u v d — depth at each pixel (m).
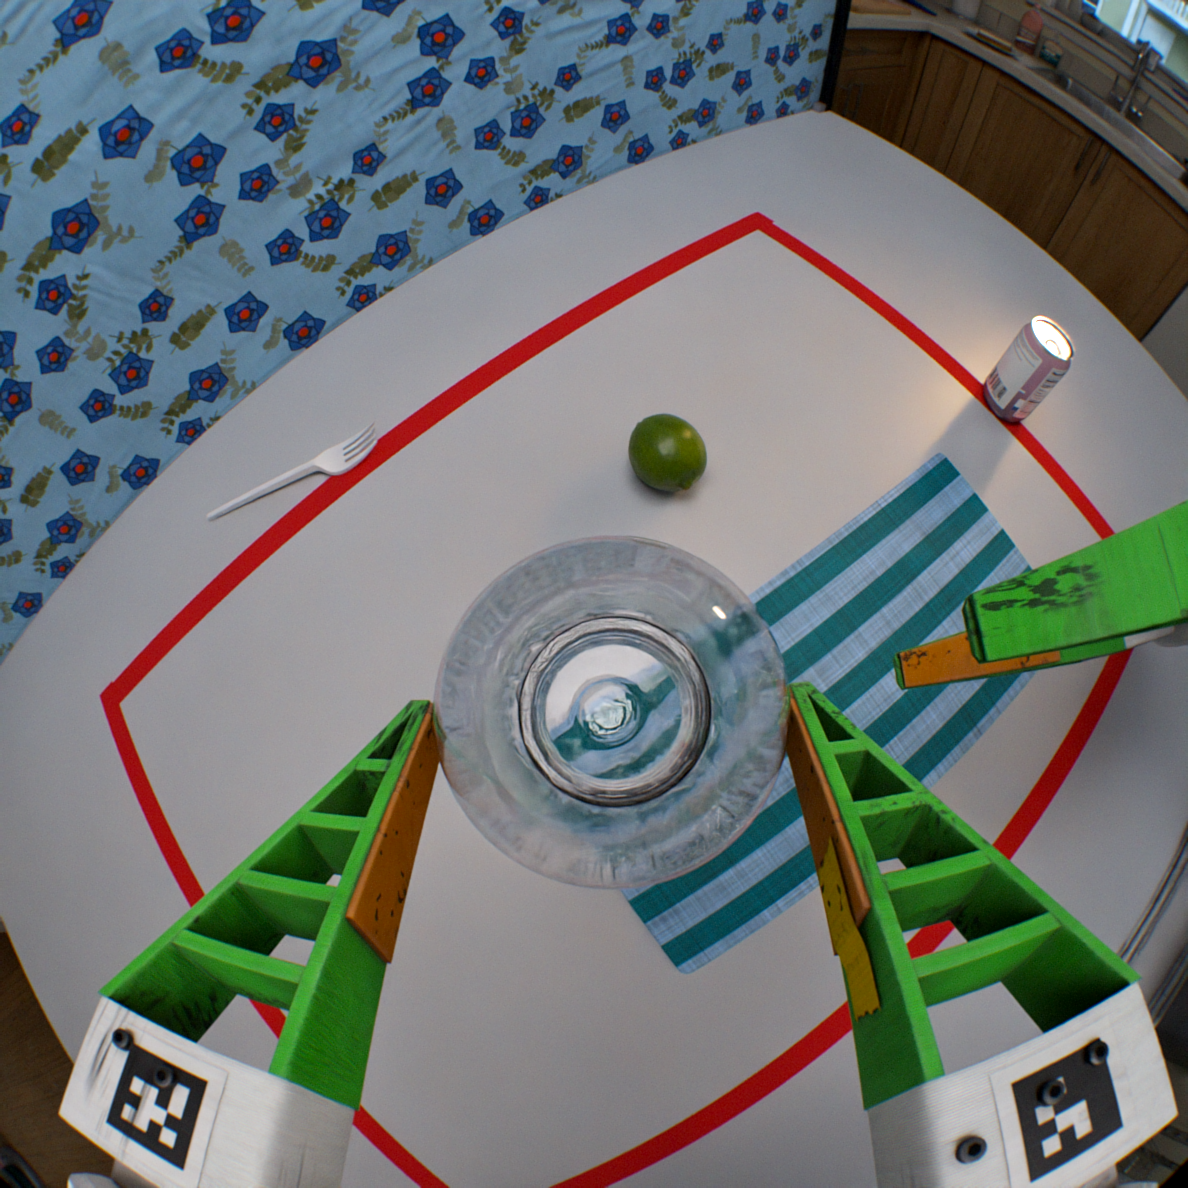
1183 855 0.304
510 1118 0.322
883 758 0.077
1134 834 0.341
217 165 0.342
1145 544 0.050
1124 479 0.467
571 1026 0.354
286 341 0.564
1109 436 0.487
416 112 0.431
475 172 0.543
